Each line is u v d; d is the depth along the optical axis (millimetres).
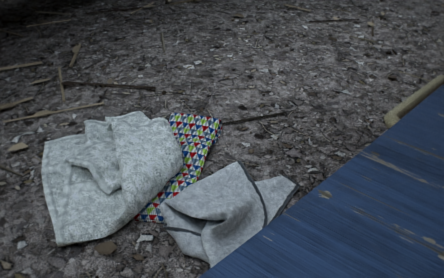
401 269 97
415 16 1023
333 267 96
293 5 1081
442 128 182
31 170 529
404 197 127
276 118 625
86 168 503
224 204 439
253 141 577
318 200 121
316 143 572
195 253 408
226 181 489
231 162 540
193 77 739
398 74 747
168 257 415
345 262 98
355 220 114
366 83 717
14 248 423
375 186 131
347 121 617
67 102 673
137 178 454
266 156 549
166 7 1075
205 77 738
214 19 991
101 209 452
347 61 792
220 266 93
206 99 674
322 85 711
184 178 502
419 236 110
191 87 708
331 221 112
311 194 123
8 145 576
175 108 652
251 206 450
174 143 512
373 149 155
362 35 906
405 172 141
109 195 477
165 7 1075
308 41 874
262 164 536
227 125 611
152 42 877
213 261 391
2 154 558
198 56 813
